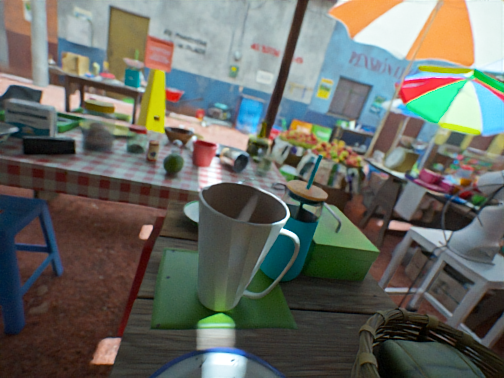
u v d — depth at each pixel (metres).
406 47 4.045
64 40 5.805
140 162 0.936
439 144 8.261
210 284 0.393
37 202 1.046
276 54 6.552
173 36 6.075
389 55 6.961
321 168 2.775
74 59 3.085
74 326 1.051
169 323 0.377
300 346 0.396
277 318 0.435
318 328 0.437
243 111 6.508
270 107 1.875
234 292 0.399
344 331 0.445
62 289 1.189
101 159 0.871
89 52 5.959
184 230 0.610
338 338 0.428
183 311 0.402
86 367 0.928
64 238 1.498
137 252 1.544
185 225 0.630
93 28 5.795
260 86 6.795
